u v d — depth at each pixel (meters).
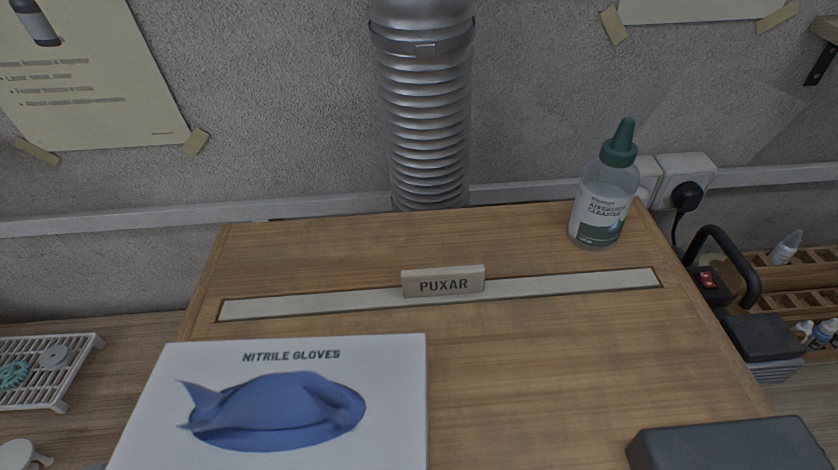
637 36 0.546
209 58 0.523
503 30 0.527
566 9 0.516
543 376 0.319
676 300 0.364
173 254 0.749
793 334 0.422
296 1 0.487
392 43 0.381
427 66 0.392
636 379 0.315
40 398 0.693
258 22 0.499
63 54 0.502
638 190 0.651
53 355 0.698
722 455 0.244
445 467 0.276
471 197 0.691
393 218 0.445
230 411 0.216
